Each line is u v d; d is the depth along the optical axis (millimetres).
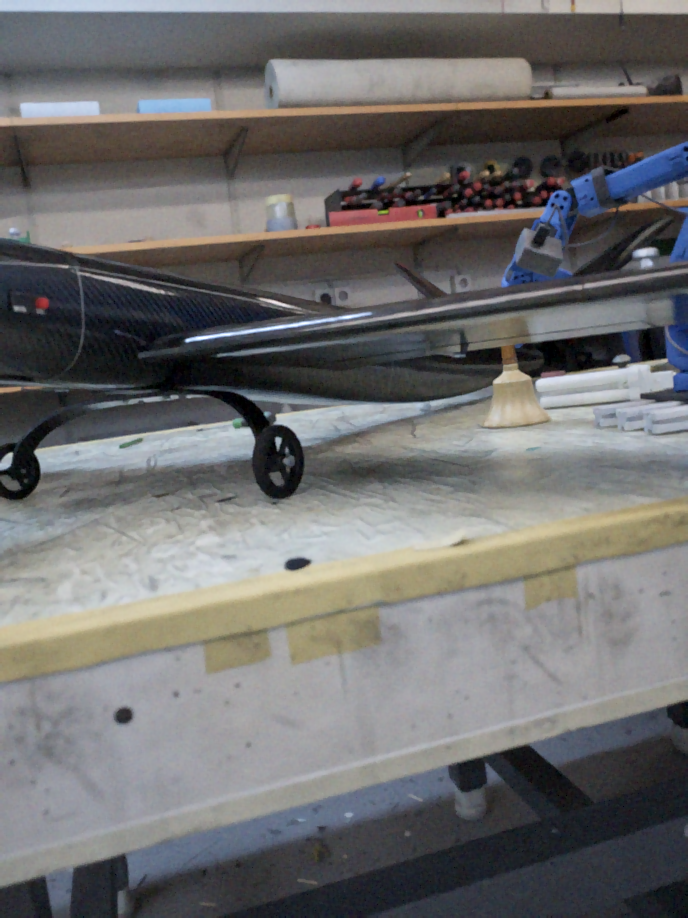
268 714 398
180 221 2952
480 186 2879
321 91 2647
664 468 574
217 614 385
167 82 2900
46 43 2557
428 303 538
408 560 413
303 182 3079
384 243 3064
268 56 2900
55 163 2786
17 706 366
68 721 372
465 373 1228
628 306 515
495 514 496
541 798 1246
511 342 719
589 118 3090
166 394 733
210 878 1532
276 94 2641
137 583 438
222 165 2982
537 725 439
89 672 373
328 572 410
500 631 430
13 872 370
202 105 2528
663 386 1022
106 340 633
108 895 1127
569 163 3299
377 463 779
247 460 935
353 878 693
